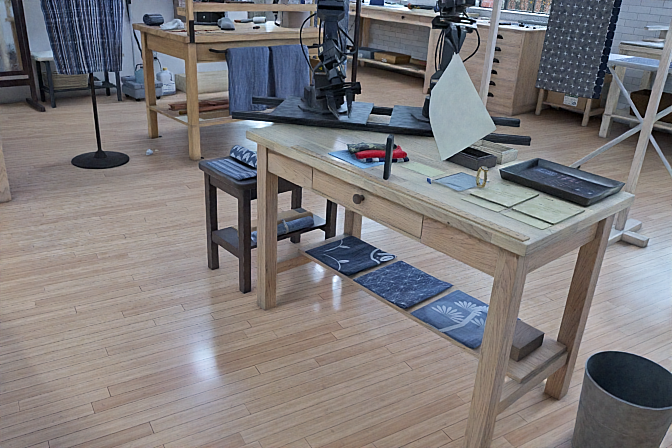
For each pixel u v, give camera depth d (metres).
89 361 2.097
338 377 2.093
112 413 1.868
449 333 1.985
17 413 1.844
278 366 2.131
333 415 1.916
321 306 2.520
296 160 2.067
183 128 4.983
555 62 3.240
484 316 2.096
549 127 5.764
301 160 1.979
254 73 4.159
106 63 3.764
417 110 2.489
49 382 1.984
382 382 2.082
